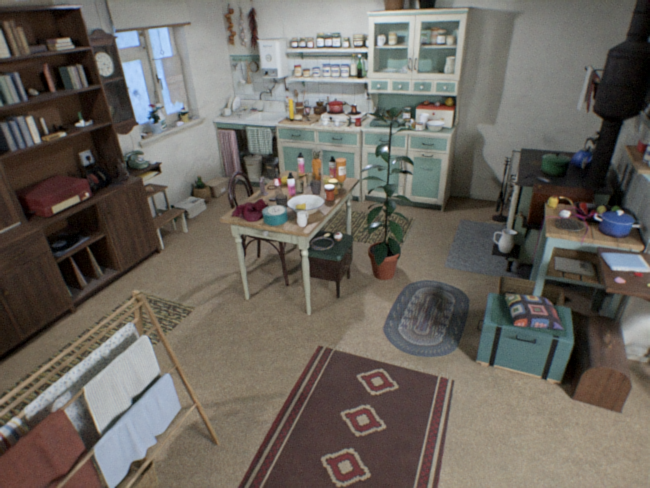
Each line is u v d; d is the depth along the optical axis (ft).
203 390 8.763
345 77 15.553
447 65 13.814
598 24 12.329
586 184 10.138
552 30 12.829
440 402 8.216
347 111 16.230
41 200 9.982
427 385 8.585
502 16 13.169
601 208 9.015
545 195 9.888
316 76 15.914
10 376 9.354
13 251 9.424
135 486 6.498
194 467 7.315
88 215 11.600
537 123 14.168
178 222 15.594
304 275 10.055
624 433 7.489
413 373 8.872
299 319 10.560
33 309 10.070
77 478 5.605
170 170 15.648
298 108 16.900
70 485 5.553
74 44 11.015
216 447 7.624
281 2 15.695
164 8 13.887
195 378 9.054
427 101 14.741
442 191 14.904
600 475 6.871
